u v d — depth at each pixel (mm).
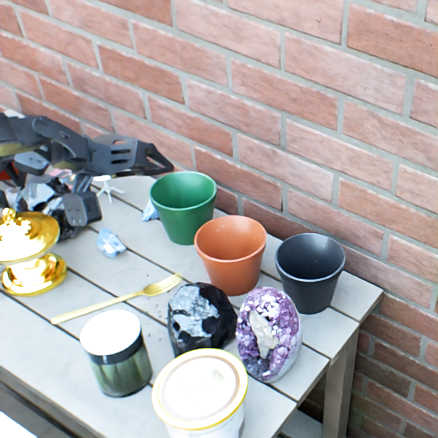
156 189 1021
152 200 979
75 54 1113
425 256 951
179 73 1002
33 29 1133
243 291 967
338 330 942
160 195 1035
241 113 976
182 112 1054
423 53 749
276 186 1039
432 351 1084
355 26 775
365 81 818
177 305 819
